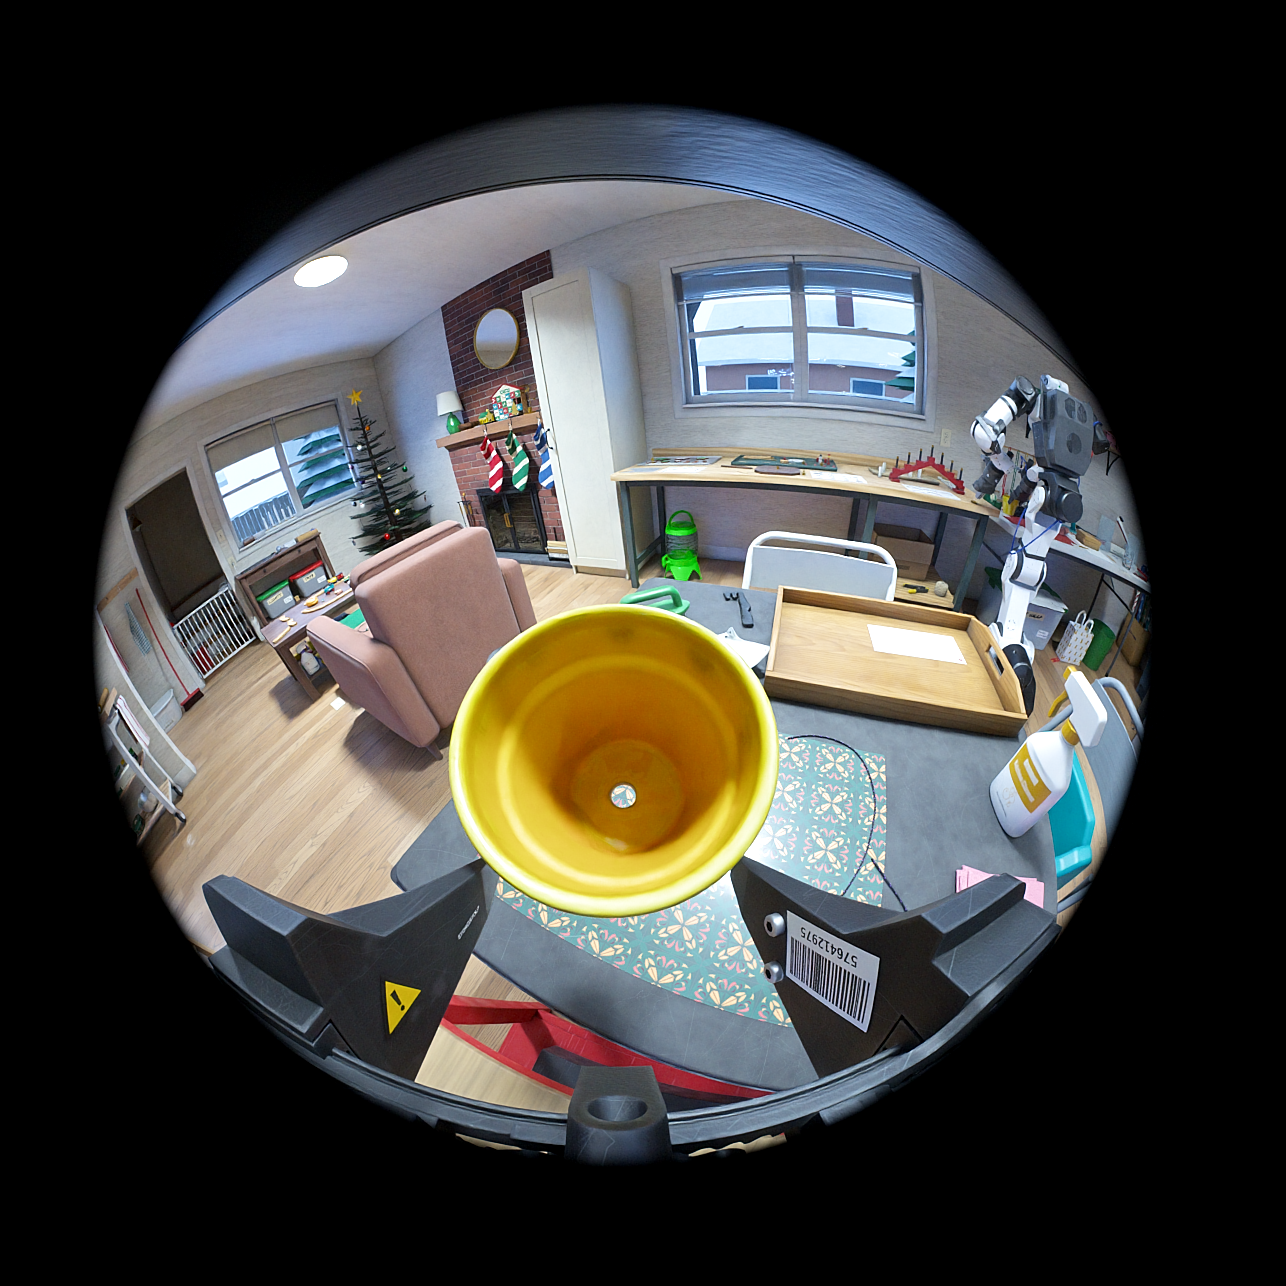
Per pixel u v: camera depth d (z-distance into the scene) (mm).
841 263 1177
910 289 1064
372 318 2004
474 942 75
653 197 1162
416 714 1176
